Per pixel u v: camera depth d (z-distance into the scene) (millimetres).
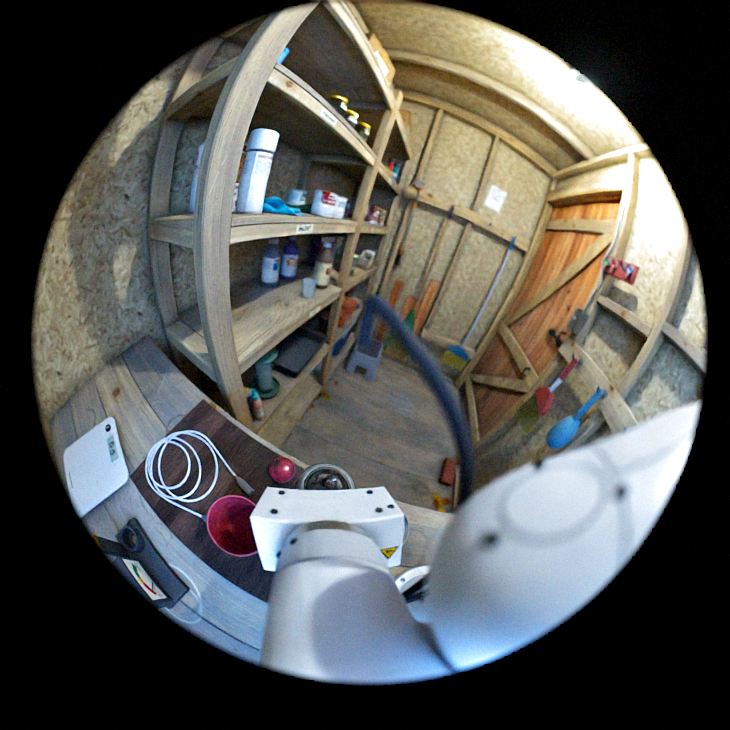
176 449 228
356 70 271
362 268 1433
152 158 153
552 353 808
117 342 270
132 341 329
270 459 302
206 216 212
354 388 1649
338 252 1350
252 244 734
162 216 279
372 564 66
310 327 1311
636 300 279
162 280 370
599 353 467
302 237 1073
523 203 1092
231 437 304
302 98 200
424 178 1271
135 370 287
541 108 319
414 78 624
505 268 1416
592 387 419
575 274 691
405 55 362
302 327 1286
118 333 270
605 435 317
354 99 483
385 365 2005
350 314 1517
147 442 199
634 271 252
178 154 219
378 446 1266
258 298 720
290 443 1106
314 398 1325
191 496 182
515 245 1243
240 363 460
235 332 528
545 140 574
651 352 184
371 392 1664
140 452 175
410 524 265
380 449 1251
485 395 1408
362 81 339
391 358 2120
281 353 1033
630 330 309
